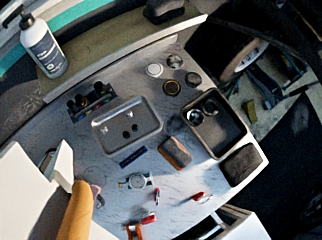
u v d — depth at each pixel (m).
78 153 0.568
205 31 0.808
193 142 0.603
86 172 0.552
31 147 0.557
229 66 0.730
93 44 0.403
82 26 0.395
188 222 0.523
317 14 0.223
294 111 1.644
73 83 0.379
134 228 0.483
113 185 0.547
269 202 1.351
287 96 1.376
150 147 0.590
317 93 1.773
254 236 0.489
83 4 0.332
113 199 0.533
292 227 1.244
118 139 0.588
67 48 0.398
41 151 0.557
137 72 0.665
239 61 0.717
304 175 1.433
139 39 0.398
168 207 0.536
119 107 0.601
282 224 1.268
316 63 0.263
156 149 0.590
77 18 0.360
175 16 0.436
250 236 0.489
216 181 0.568
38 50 0.264
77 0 0.309
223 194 0.555
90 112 0.606
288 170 1.448
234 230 0.500
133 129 0.570
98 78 0.629
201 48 0.964
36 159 0.546
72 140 0.579
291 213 1.303
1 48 0.245
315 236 0.661
